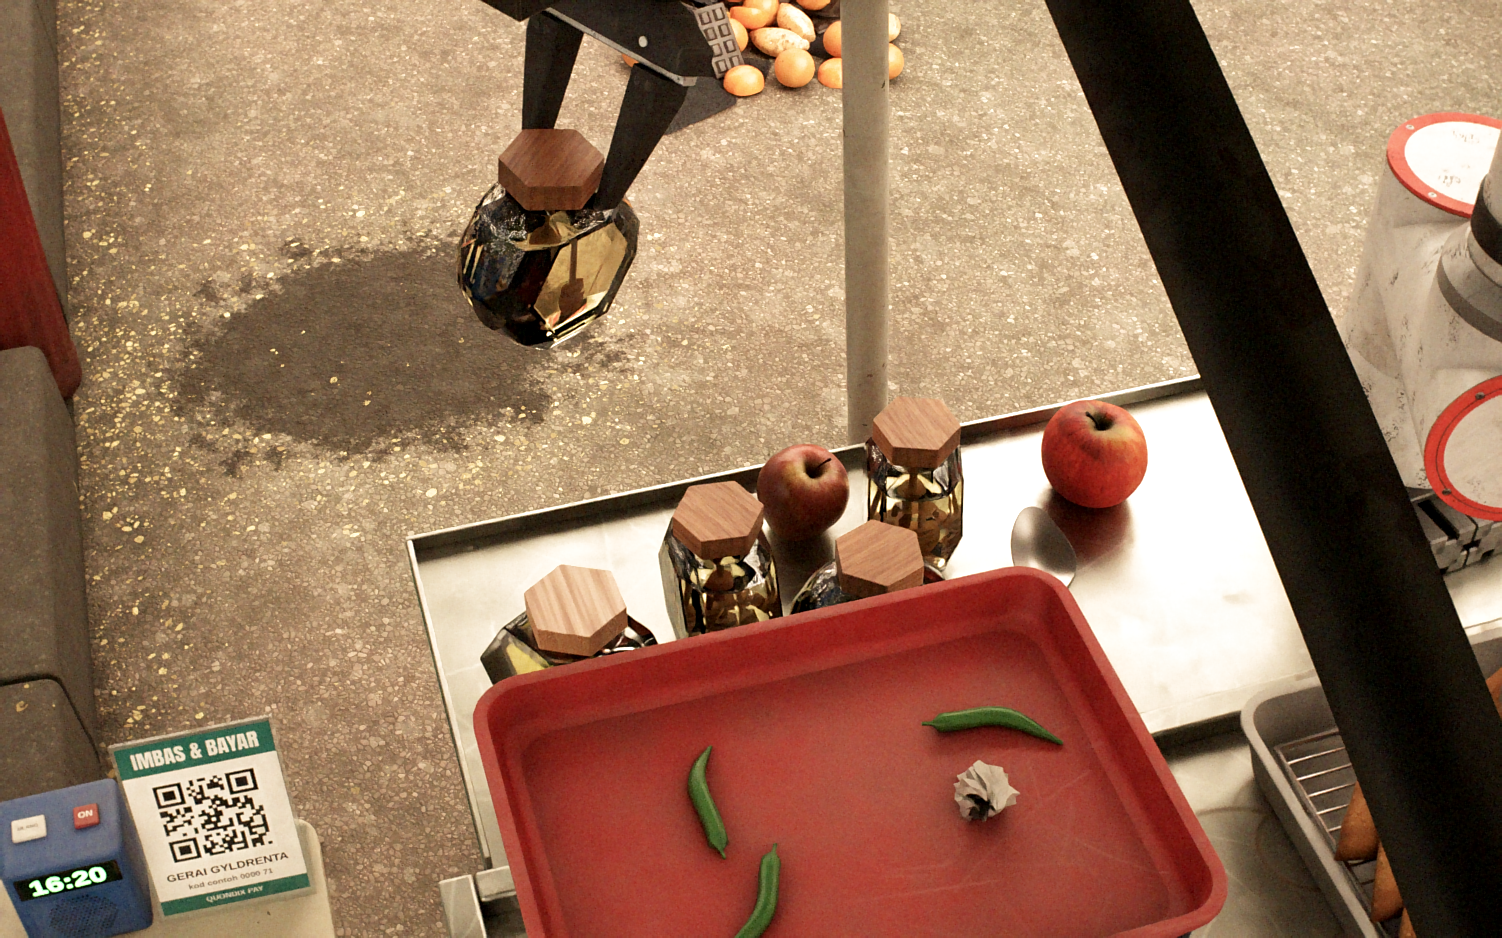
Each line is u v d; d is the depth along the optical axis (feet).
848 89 4.326
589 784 3.047
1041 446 4.409
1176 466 4.530
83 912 4.150
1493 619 4.174
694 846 2.962
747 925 2.830
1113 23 0.495
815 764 3.076
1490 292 3.489
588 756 3.087
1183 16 0.495
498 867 3.721
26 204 8.945
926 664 3.226
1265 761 3.582
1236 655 4.109
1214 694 3.824
